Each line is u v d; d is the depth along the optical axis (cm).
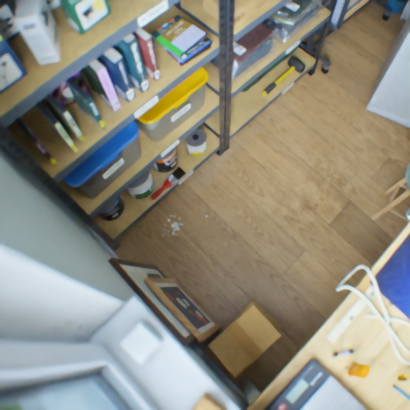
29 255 44.8
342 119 221.8
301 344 171.9
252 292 187.2
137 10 95.5
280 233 197.7
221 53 138.0
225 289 187.9
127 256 194.3
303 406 97.8
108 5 92.6
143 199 192.5
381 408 101.3
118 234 186.1
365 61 237.7
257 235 197.4
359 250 193.8
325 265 191.3
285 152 214.3
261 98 213.3
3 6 84.6
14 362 41.6
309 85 230.8
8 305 45.7
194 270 191.4
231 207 203.1
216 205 203.6
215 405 71.0
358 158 212.6
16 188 77.1
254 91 215.1
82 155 119.7
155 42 134.8
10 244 40.9
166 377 80.1
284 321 182.0
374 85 229.5
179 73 129.4
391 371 104.8
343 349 107.4
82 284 60.6
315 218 200.2
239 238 197.0
